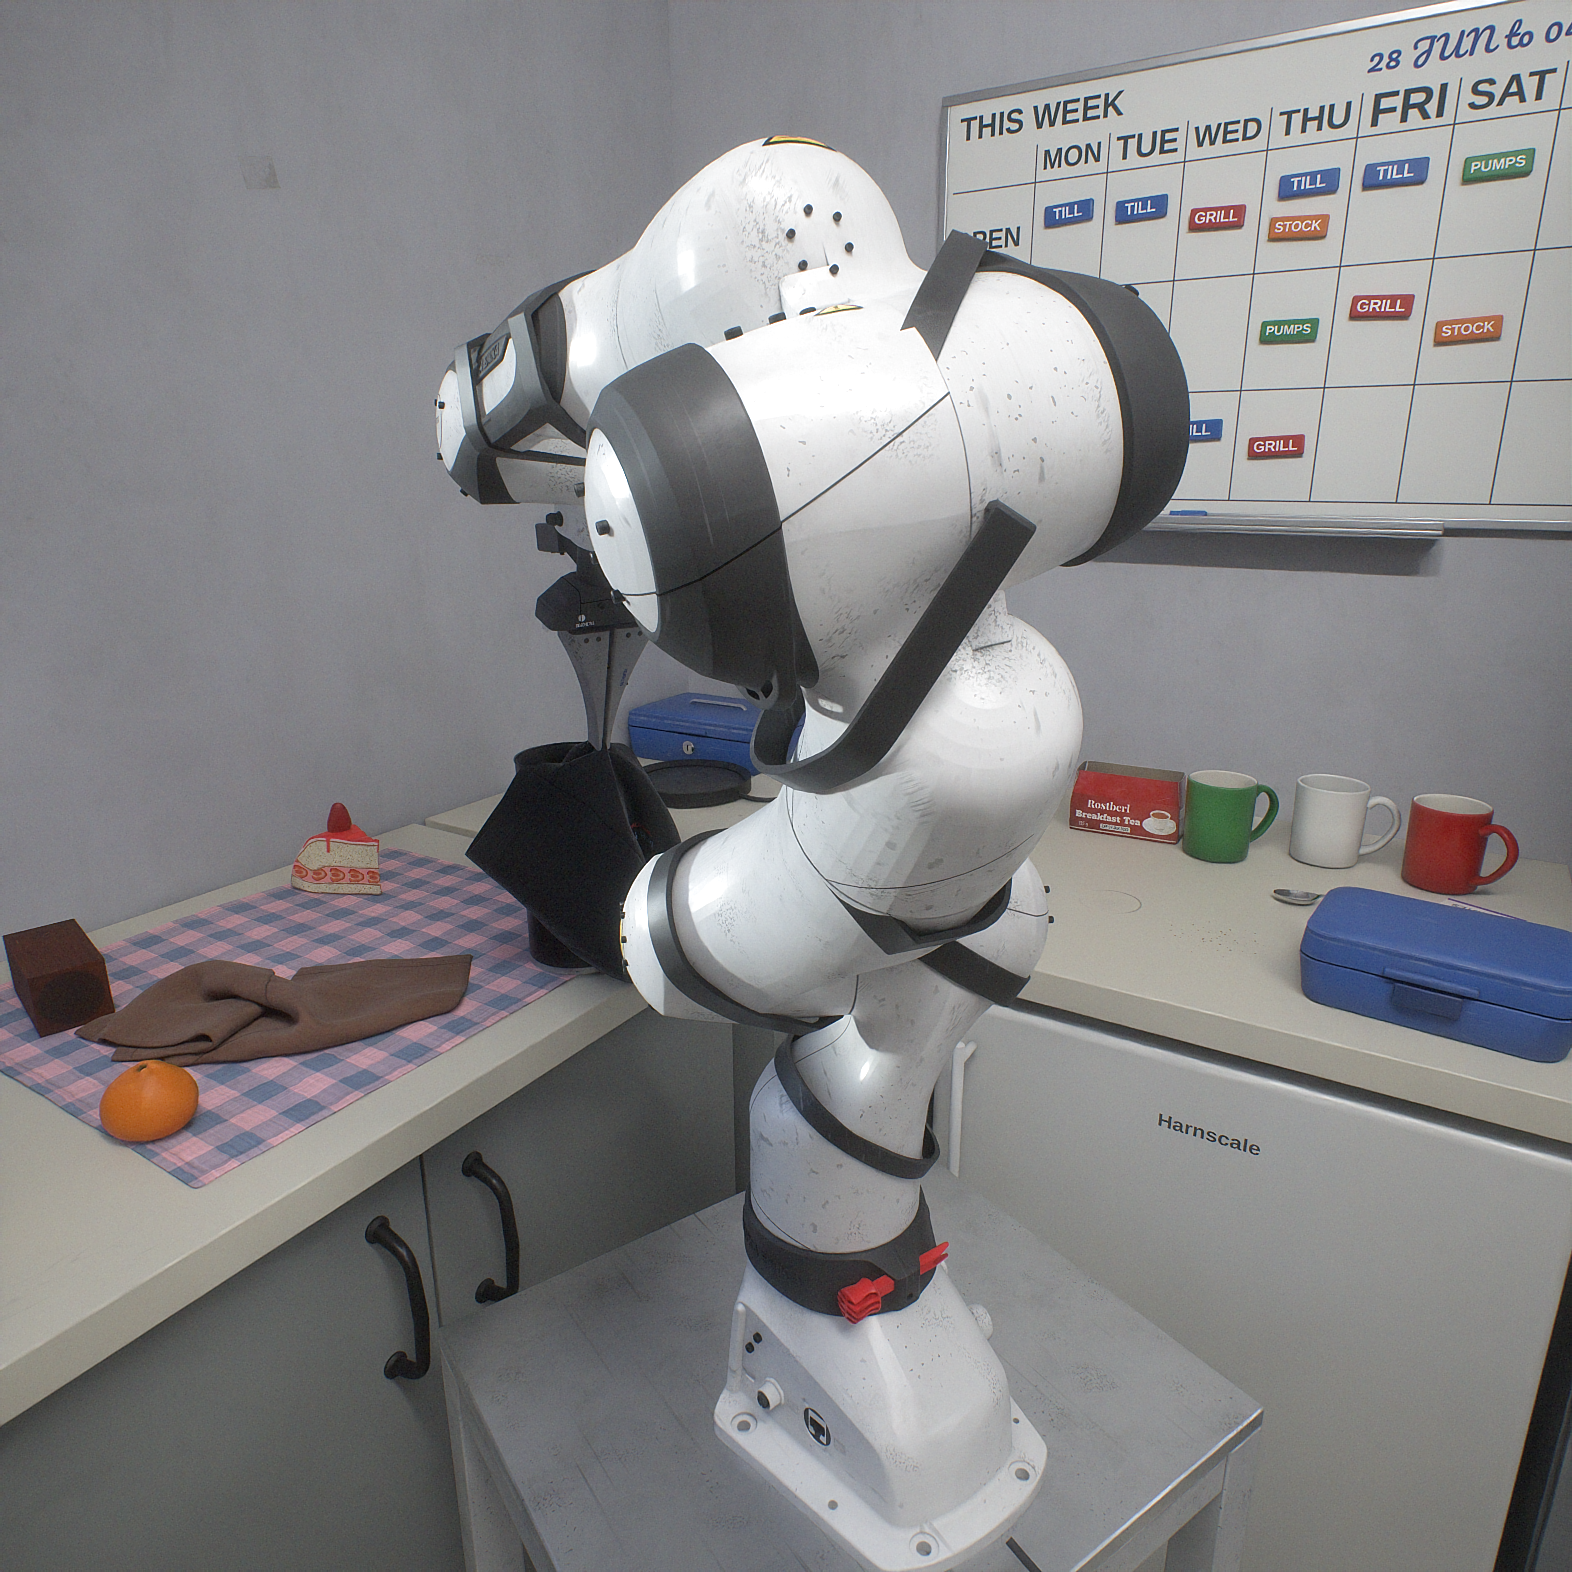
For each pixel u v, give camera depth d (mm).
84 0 980
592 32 1501
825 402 321
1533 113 1119
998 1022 1058
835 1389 630
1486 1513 919
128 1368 659
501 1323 774
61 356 1007
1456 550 1259
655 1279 815
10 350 972
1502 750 1283
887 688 353
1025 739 365
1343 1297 940
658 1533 622
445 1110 812
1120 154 1333
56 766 1056
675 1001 591
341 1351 799
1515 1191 845
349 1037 875
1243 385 1323
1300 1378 980
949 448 330
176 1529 704
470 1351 749
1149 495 375
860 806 389
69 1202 694
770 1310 667
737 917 549
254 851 1249
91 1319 605
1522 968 850
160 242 1065
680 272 391
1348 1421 965
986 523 337
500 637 1522
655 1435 684
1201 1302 1015
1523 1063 853
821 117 1536
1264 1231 964
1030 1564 595
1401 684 1322
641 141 1614
